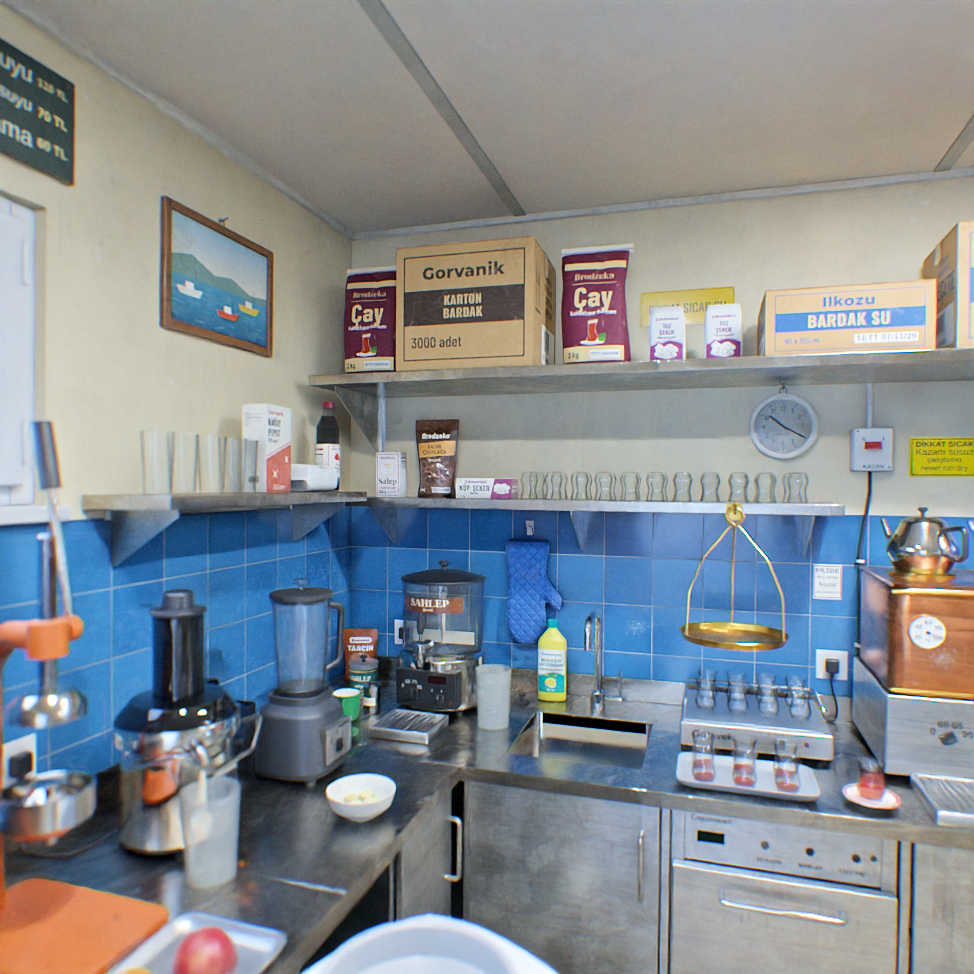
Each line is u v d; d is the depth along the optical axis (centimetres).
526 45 138.4
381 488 227.2
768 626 206.7
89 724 142.6
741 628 194.6
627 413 219.1
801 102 158.1
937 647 157.2
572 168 192.9
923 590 158.0
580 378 193.8
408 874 142.1
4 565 124.9
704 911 152.5
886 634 164.5
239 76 149.6
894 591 159.1
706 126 169.4
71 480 138.9
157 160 159.5
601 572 221.2
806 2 125.0
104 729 146.2
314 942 105.6
